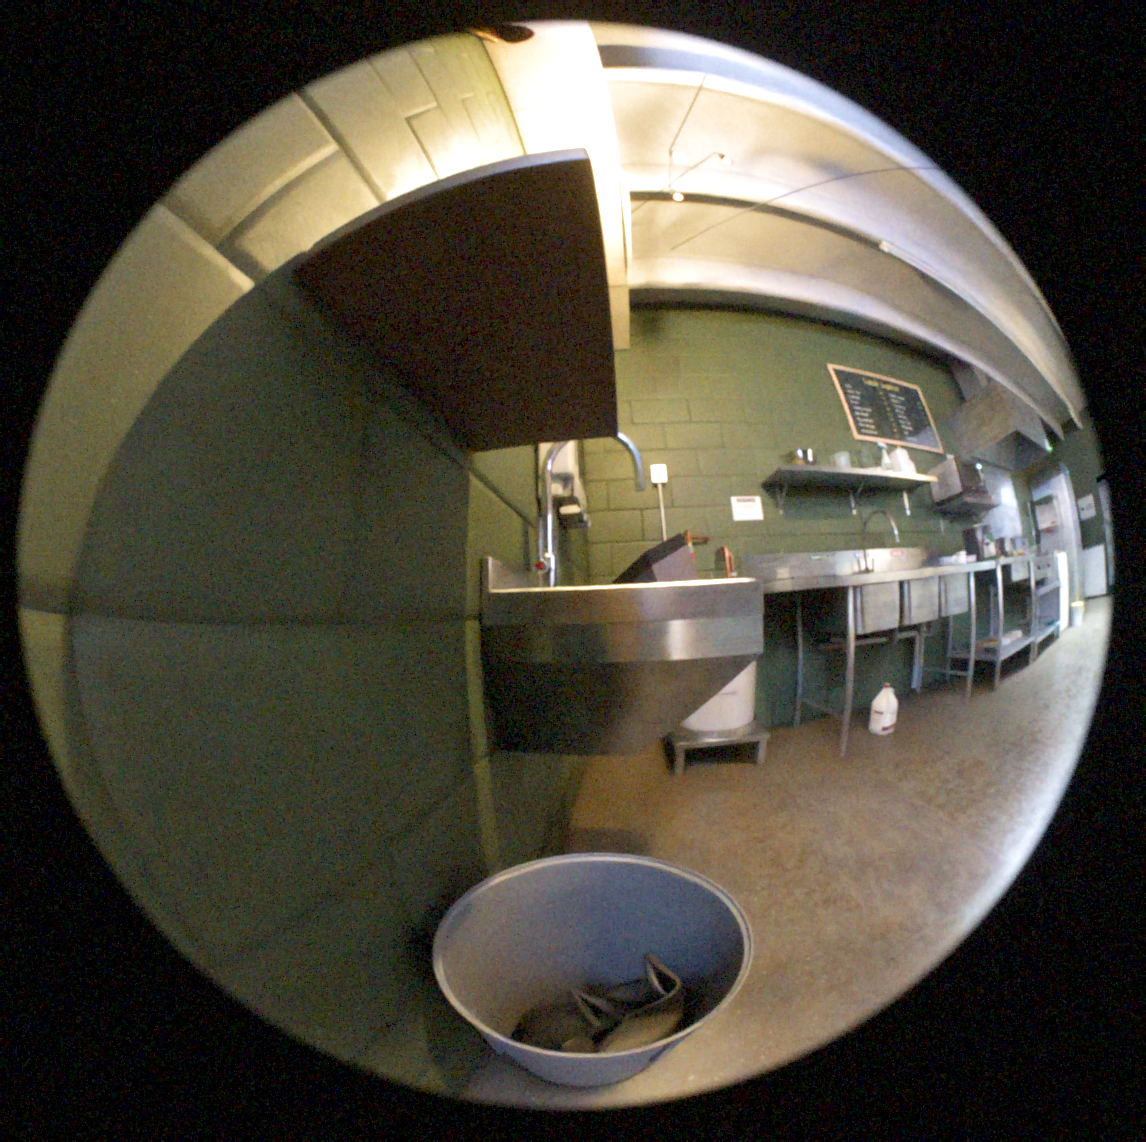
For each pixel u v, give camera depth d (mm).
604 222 1121
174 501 83
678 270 1715
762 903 463
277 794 119
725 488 1962
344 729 191
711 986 133
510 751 523
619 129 690
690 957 203
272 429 143
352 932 111
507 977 218
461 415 346
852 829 603
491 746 451
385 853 193
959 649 1369
